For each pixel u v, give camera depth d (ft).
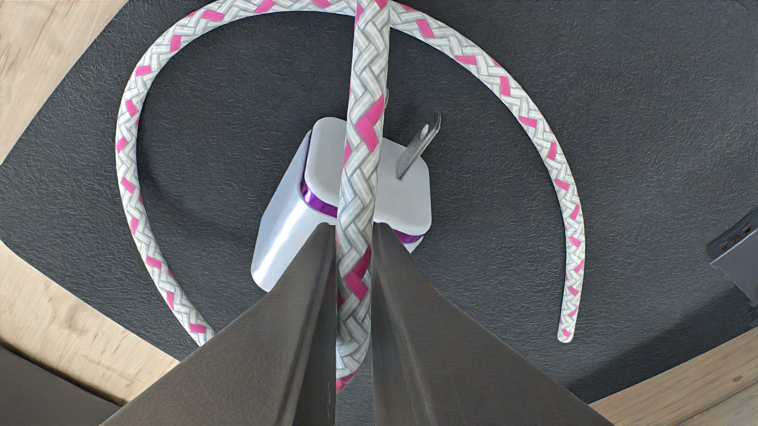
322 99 0.468
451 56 0.423
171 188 0.531
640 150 0.495
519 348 0.697
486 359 0.194
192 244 0.581
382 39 0.299
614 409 0.836
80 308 0.679
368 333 0.321
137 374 0.780
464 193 0.532
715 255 0.560
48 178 0.523
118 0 0.413
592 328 0.672
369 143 0.293
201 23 0.401
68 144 0.495
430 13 0.416
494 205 0.542
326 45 0.435
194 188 0.531
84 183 0.527
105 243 0.583
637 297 0.634
